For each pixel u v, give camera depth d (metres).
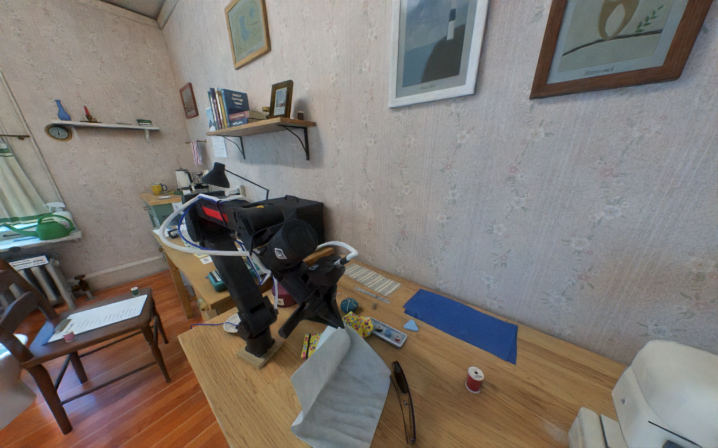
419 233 0.830
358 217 1.017
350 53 0.818
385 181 0.867
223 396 0.461
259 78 1.232
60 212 1.743
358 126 0.882
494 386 0.477
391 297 0.777
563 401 0.448
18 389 1.078
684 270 0.450
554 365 0.524
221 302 0.754
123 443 0.961
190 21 1.598
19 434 0.994
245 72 1.308
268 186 1.494
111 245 2.064
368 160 0.894
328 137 1.006
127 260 2.172
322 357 0.369
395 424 0.411
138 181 2.112
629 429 0.247
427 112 0.696
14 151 1.574
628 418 0.251
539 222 0.585
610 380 0.489
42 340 0.955
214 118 1.362
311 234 0.341
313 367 0.355
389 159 0.830
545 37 0.475
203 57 1.616
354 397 0.456
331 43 0.861
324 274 0.313
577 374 0.502
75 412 1.079
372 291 0.812
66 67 1.676
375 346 0.579
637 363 0.267
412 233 0.850
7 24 1.468
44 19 1.565
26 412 1.080
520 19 0.508
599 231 0.516
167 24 1.896
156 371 1.282
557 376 0.498
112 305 1.171
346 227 1.089
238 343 0.590
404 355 0.552
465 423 0.412
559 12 0.456
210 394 0.465
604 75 0.441
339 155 0.991
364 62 0.791
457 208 0.714
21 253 1.687
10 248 1.523
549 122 0.522
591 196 0.509
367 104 0.828
